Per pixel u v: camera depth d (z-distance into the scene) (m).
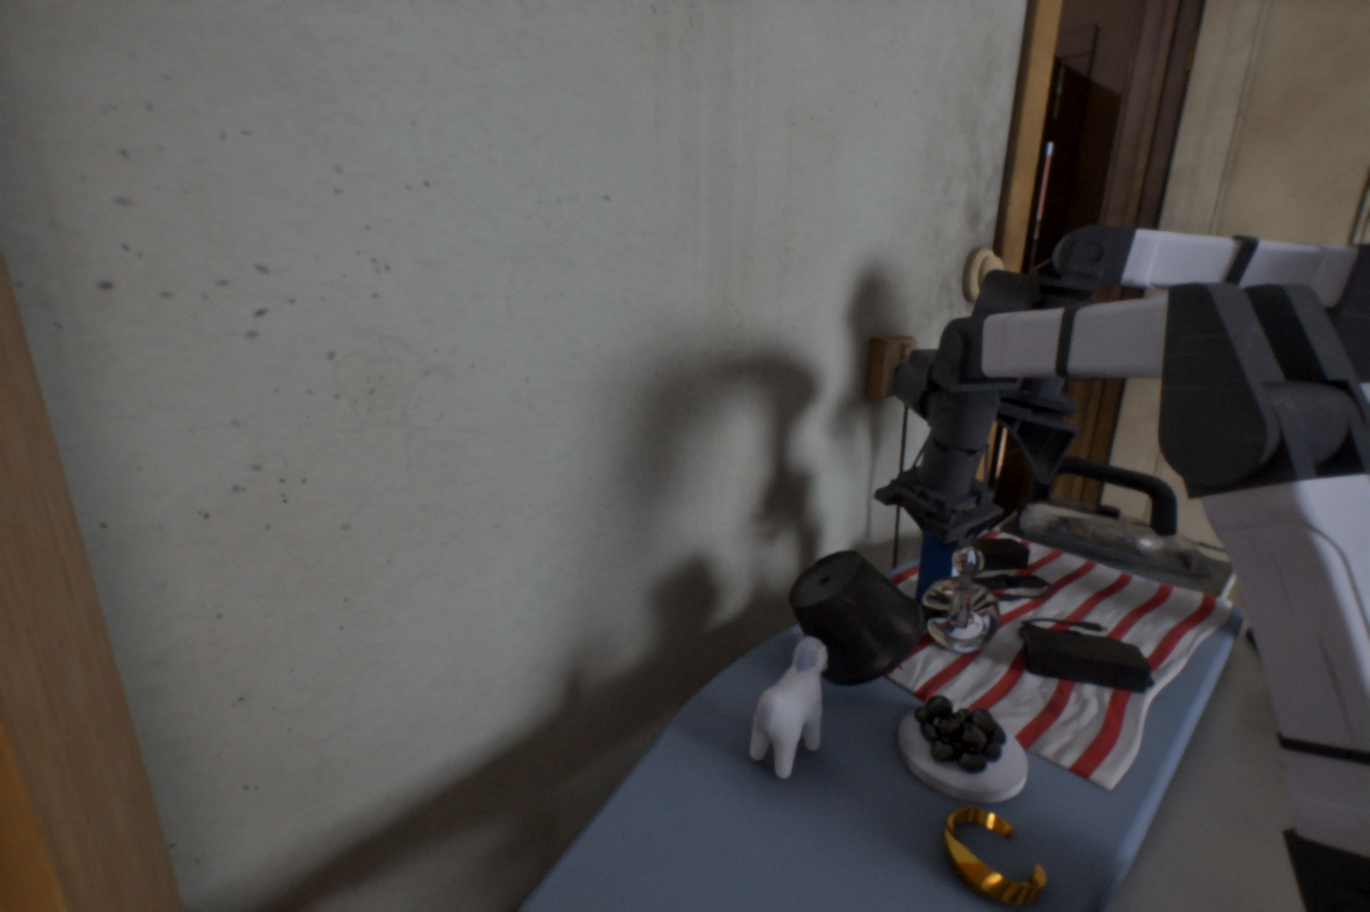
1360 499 0.358
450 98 0.449
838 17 0.700
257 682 0.446
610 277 0.572
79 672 0.230
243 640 0.434
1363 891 0.328
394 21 0.416
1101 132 2.369
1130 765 0.525
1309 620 0.353
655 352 0.626
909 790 0.496
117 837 0.226
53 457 0.309
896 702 0.597
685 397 0.667
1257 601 0.377
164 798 0.423
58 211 0.332
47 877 0.134
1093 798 0.491
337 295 0.428
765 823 0.464
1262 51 1.504
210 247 0.377
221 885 0.459
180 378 0.381
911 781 0.504
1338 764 0.342
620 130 0.546
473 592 0.546
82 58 0.326
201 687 0.423
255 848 0.469
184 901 0.444
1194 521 1.790
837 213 0.773
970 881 0.413
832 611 0.579
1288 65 1.489
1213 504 0.389
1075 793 0.496
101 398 0.359
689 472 0.695
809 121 0.704
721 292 0.669
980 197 1.010
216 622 0.421
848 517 0.947
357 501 0.465
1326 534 0.346
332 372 0.436
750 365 0.725
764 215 0.688
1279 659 0.368
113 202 0.345
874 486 0.980
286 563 0.442
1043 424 0.713
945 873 0.427
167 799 0.424
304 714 0.472
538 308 0.530
